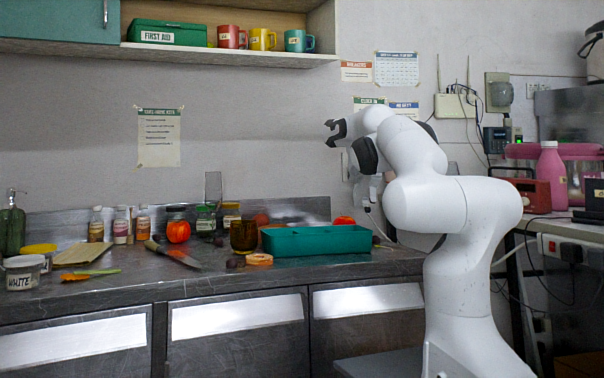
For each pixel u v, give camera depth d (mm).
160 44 1556
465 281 927
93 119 1675
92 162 1666
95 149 1672
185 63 1785
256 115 1869
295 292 1216
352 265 1271
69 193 1639
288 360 1200
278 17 1916
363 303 1284
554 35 2369
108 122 1690
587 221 1321
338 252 1364
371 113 1339
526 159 1745
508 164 1826
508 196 955
